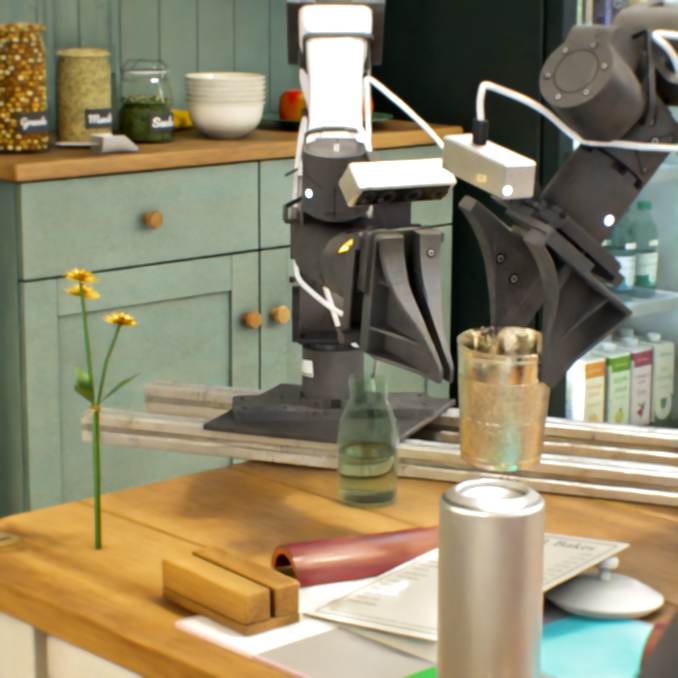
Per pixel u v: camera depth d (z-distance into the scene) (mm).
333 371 1854
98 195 3177
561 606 1419
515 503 1151
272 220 3456
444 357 1457
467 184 3863
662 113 1336
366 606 1399
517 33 3711
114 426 1893
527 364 1343
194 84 3436
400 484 1766
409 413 1866
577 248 1342
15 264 3107
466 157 1319
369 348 1498
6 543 1580
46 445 3180
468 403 1367
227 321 3427
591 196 1335
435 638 1310
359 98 1681
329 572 1476
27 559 1542
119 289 3237
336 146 1553
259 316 3430
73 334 3193
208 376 3415
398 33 3949
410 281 1499
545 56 3680
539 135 3709
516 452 1367
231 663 1320
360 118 1673
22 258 3093
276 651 1334
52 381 3169
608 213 1341
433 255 1486
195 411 2011
